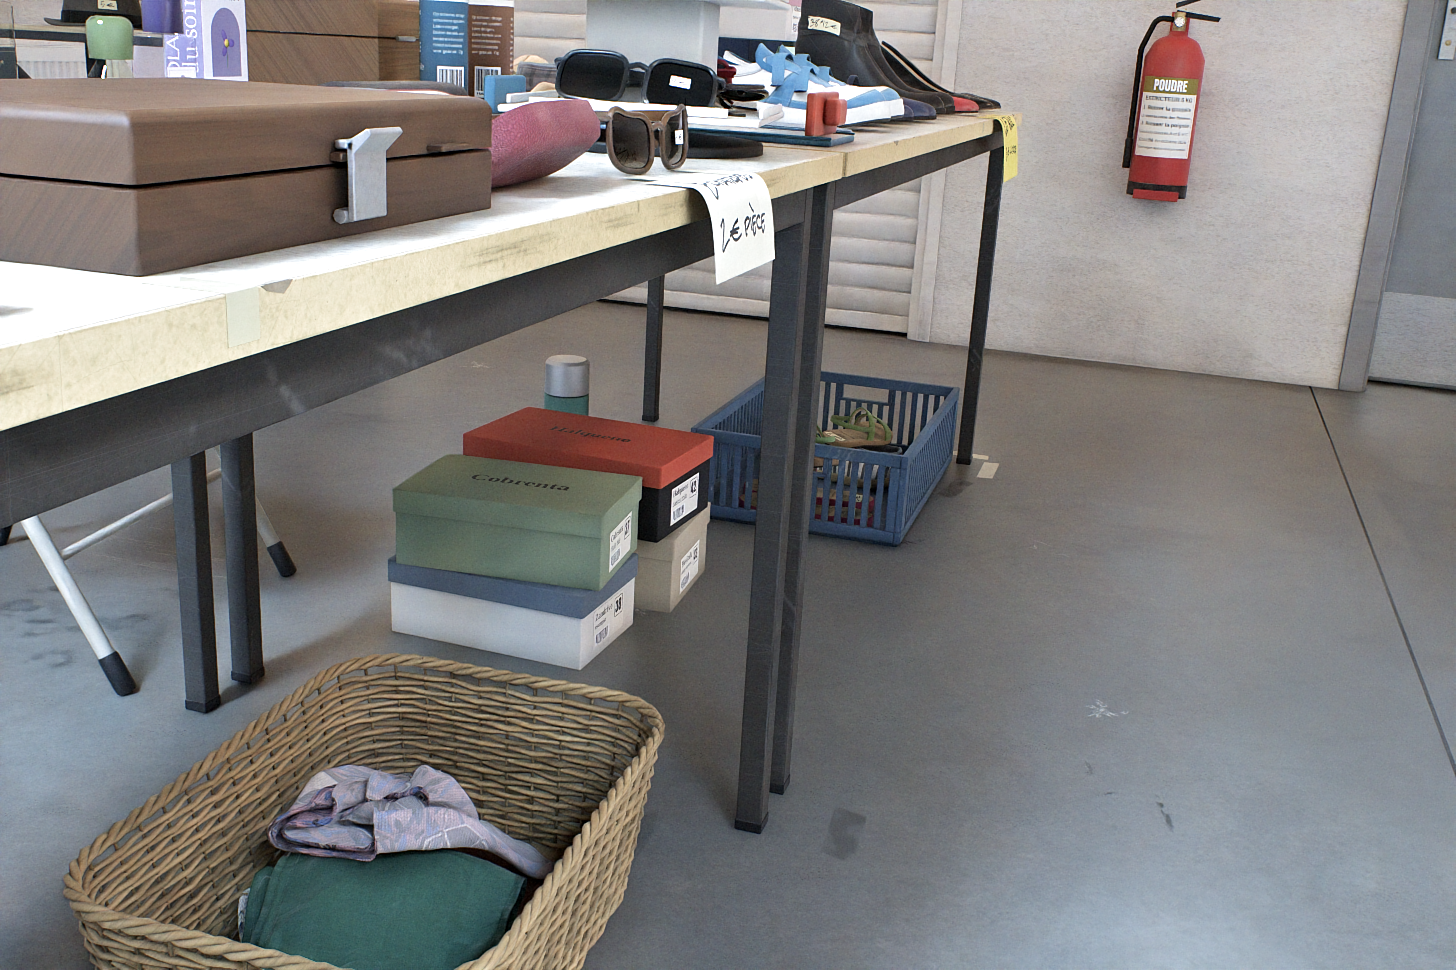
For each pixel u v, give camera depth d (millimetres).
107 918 1054
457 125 736
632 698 1458
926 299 4319
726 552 2444
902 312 4397
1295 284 3998
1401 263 4040
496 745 1515
